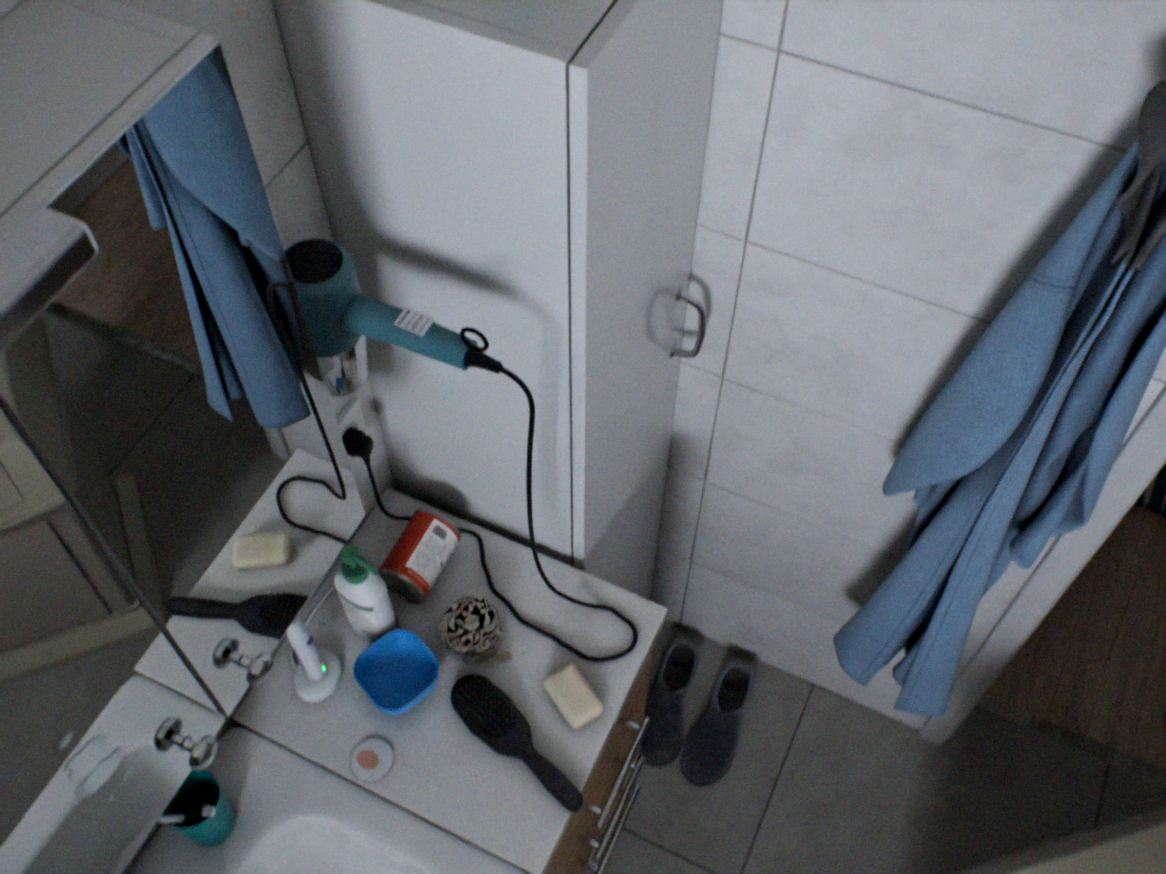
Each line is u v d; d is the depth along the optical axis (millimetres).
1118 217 1117
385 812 1424
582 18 968
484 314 1267
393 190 1170
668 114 1197
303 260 1134
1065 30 1094
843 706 2383
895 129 1266
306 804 1430
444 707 1502
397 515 1670
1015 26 1113
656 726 2303
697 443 1917
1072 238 1146
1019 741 2339
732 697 2381
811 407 1705
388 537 1649
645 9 1008
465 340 1121
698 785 2280
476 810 1425
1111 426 1274
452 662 1538
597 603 1587
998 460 1393
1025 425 1317
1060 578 1728
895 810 2259
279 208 1171
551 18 968
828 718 2368
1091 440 1362
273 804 1430
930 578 1623
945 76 1188
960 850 2215
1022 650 2453
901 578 1691
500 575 1613
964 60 1165
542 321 1227
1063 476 1449
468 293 1250
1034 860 1527
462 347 1126
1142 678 2416
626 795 1713
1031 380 1258
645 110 1117
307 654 1434
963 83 1185
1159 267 1142
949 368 1512
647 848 2219
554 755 1464
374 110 1088
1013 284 1357
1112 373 1258
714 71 1308
